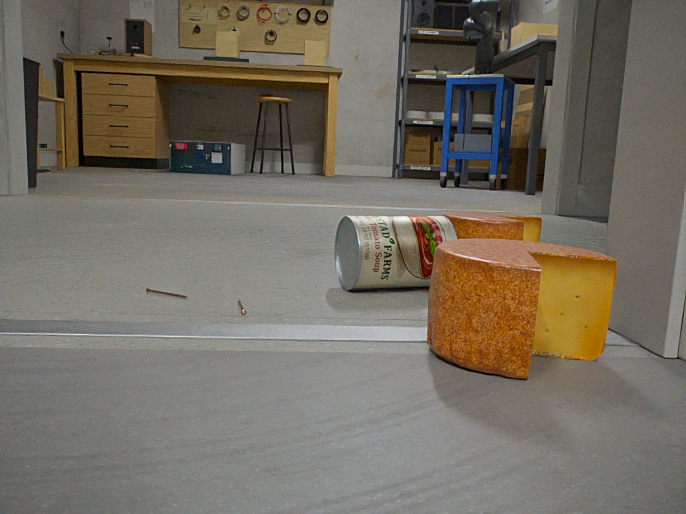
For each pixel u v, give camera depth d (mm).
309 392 374
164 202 1758
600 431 336
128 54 4949
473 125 5412
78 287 632
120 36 5453
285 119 5675
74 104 4901
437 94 5741
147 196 1967
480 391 388
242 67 4909
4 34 1689
